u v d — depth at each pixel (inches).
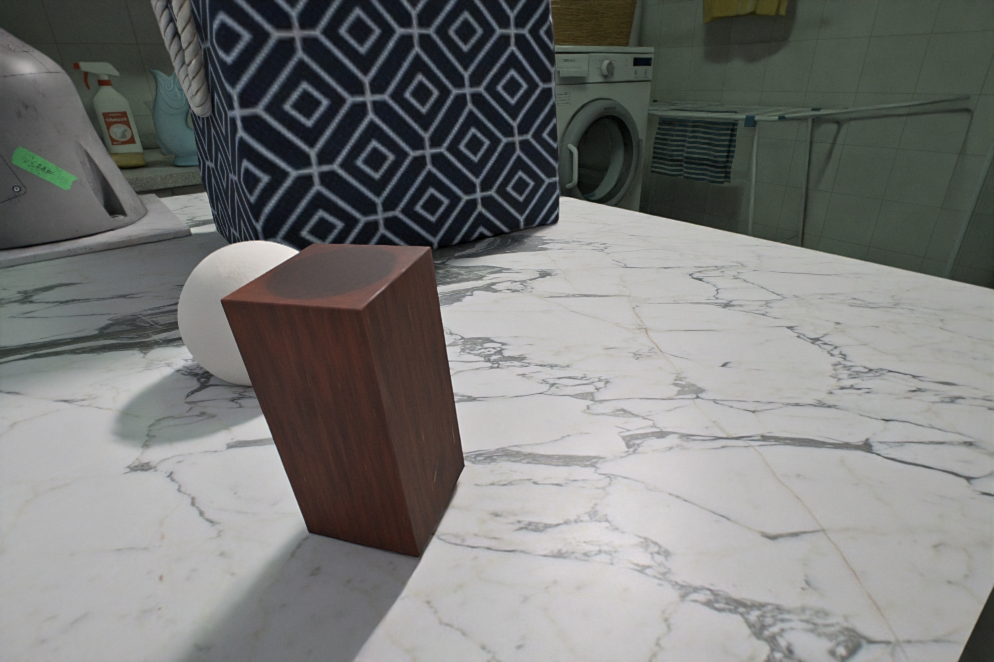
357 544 9.01
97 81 58.07
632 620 7.67
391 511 8.21
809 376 13.62
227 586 8.31
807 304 17.76
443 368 8.98
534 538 9.06
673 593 8.05
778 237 100.39
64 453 11.37
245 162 18.49
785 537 8.97
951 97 73.66
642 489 10.07
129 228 26.97
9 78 23.11
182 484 10.43
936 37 74.61
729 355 14.70
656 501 9.78
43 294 20.00
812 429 11.63
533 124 25.06
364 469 7.89
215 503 9.95
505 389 13.35
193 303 12.53
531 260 22.47
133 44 62.49
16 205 23.77
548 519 9.44
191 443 11.61
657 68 110.45
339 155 20.02
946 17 73.19
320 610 7.91
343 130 19.85
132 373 14.44
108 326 17.26
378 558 8.74
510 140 24.54
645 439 11.43
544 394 13.11
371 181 21.10
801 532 9.05
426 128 21.83
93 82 61.46
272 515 9.65
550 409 12.52
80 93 61.09
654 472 10.49
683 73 106.22
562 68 73.72
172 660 7.26
